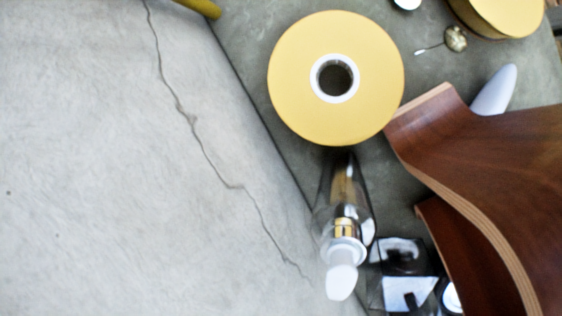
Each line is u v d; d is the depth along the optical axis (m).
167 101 0.134
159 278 0.077
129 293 0.062
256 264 0.140
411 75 0.187
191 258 0.098
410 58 0.182
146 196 0.093
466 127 0.133
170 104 0.136
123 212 0.078
